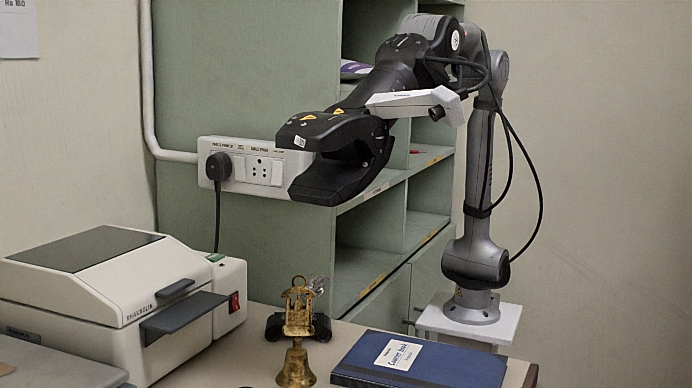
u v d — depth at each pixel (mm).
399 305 1419
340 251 1472
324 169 772
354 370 873
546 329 1810
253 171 1073
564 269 1759
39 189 993
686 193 1604
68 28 1006
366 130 731
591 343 1768
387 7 1368
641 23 1573
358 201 1178
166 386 849
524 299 1819
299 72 1055
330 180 738
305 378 859
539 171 1736
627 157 1642
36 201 991
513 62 1710
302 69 1051
